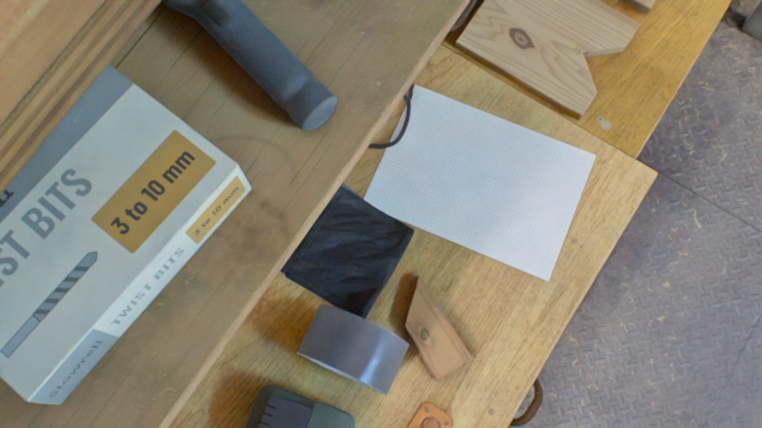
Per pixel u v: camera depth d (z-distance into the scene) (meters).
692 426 1.772
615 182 0.976
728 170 1.938
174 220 0.433
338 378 0.906
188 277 0.470
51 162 0.441
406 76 0.508
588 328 1.828
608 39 1.163
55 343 0.414
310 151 0.493
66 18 0.173
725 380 1.801
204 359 0.457
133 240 0.429
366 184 0.970
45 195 0.435
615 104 1.156
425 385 0.905
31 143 0.188
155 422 0.447
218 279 0.470
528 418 1.018
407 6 0.521
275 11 0.518
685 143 1.955
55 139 0.444
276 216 0.481
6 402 0.449
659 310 1.842
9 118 0.176
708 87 1.997
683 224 1.899
